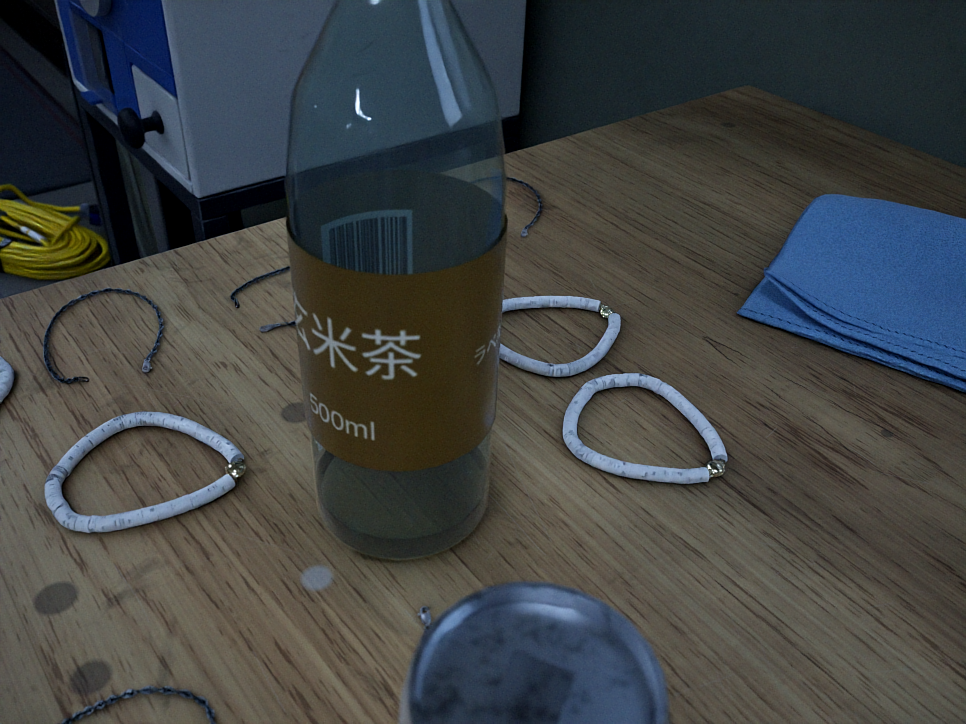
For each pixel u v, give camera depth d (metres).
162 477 0.363
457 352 0.278
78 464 0.367
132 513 0.338
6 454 0.370
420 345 0.270
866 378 0.433
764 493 0.368
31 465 0.365
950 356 0.435
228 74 0.728
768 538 0.349
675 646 0.308
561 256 0.515
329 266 0.258
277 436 0.385
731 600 0.324
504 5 0.861
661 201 0.575
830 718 0.288
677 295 0.486
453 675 0.181
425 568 0.331
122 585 0.319
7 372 0.403
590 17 0.890
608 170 0.609
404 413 0.284
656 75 0.848
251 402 0.402
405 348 0.270
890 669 0.304
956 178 0.620
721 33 0.775
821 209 0.521
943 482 0.377
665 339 0.453
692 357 0.442
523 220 0.548
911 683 0.300
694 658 0.304
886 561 0.342
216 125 0.743
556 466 0.376
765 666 0.303
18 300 0.459
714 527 0.352
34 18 2.787
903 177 0.618
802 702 0.292
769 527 0.353
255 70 0.740
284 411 0.398
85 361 0.421
